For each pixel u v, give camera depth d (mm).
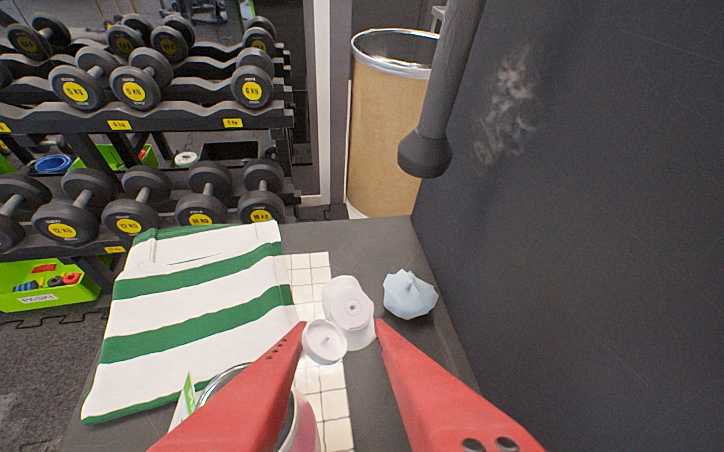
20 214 1171
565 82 217
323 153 1635
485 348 351
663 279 167
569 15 210
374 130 1420
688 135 151
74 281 1304
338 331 149
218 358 362
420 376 89
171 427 233
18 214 1169
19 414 1069
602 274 201
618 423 199
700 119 146
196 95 1162
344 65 1313
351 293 155
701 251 149
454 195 394
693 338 155
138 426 324
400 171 1545
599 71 192
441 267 452
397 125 1357
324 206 1913
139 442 314
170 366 355
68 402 1104
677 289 161
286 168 1475
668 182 161
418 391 80
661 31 158
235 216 1800
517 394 300
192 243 493
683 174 154
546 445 266
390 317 430
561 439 248
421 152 280
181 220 1056
